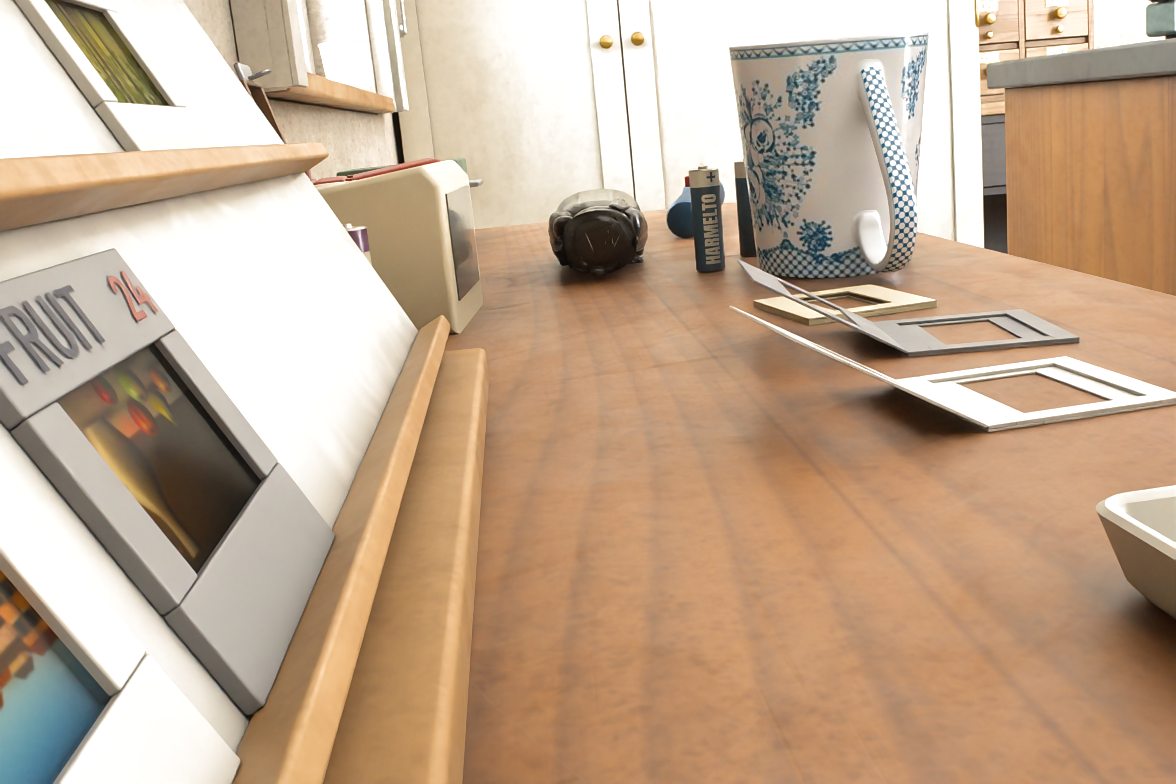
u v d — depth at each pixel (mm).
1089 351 311
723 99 2267
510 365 370
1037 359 308
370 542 150
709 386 315
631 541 205
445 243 430
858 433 256
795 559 189
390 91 2006
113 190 148
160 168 165
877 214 475
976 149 2318
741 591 179
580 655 162
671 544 201
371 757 118
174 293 167
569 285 542
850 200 471
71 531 104
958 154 2318
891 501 211
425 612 153
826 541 195
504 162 2265
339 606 128
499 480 249
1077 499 202
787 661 154
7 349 107
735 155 2294
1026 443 237
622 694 150
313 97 1181
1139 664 143
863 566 183
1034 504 202
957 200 2339
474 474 220
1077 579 170
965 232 2356
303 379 200
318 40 1961
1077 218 1144
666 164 2289
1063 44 2560
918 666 149
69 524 104
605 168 2274
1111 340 321
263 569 131
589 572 192
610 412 297
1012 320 358
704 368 337
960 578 175
